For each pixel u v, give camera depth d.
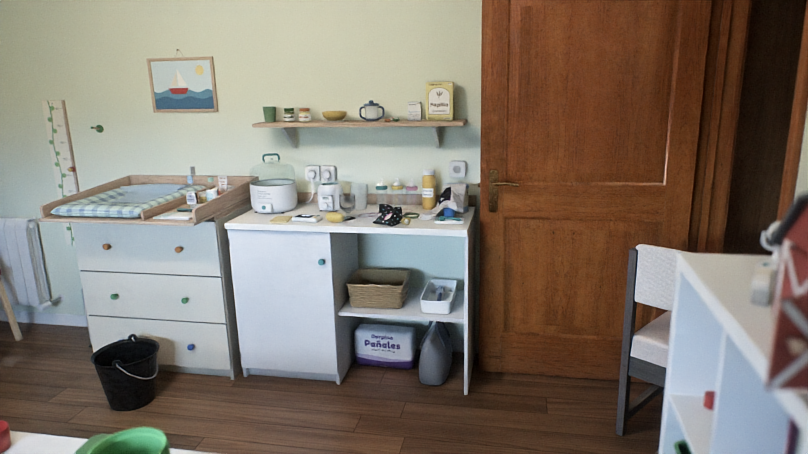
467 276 2.802
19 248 3.695
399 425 2.720
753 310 1.127
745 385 1.150
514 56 2.754
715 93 2.653
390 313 2.996
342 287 3.090
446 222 2.821
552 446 2.542
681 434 1.569
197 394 3.029
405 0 2.998
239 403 2.936
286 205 3.113
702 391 1.529
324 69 3.168
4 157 3.704
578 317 3.004
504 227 2.963
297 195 3.350
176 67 3.321
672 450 1.585
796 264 0.995
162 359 3.198
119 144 3.523
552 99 2.765
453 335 3.408
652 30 2.610
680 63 2.618
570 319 3.015
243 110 3.316
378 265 3.391
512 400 2.903
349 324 3.235
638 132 2.727
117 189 3.295
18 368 3.351
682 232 2.797
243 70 3.258
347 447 2.570
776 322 0.809
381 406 2.879
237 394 3.020
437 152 3.160
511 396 2.938
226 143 3.386
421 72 3.072
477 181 3.157
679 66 2.622
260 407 2.896
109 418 2.834
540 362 3.102
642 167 2.762
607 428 2.659
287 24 3.146
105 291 3.159
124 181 3.484
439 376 3.023
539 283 2.999
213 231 2.941
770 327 1.053
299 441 2.620
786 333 0.810
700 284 1.293
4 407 2.953
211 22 3.225
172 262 3.032
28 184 3.720
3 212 3.811
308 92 3.217
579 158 2.808
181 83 3.339
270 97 3.266
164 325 3.140
